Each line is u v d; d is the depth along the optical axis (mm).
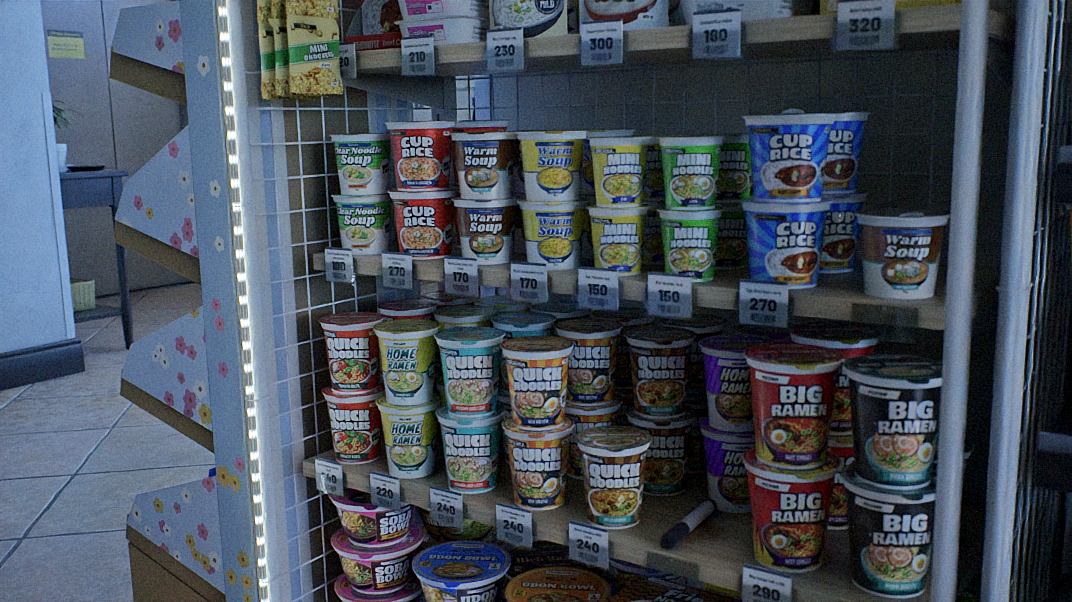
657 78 1591
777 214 1070
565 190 1248
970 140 835
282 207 1503
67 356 3959
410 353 1368
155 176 1505
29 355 3831
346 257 1427
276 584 1481
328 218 1524
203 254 1467
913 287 1012
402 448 1393
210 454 2969
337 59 1359
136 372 1614
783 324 1064
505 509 1269
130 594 2083
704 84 1547
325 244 1583
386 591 1494
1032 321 942
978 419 1390
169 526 1627
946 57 1342
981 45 821
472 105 5755
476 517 1306
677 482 1320
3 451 3035
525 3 1238
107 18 5706
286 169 1504
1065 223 1089
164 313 5264
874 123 1409
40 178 3829
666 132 1596
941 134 1252
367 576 1474
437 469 1439
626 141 1169
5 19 3671
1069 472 901
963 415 877
